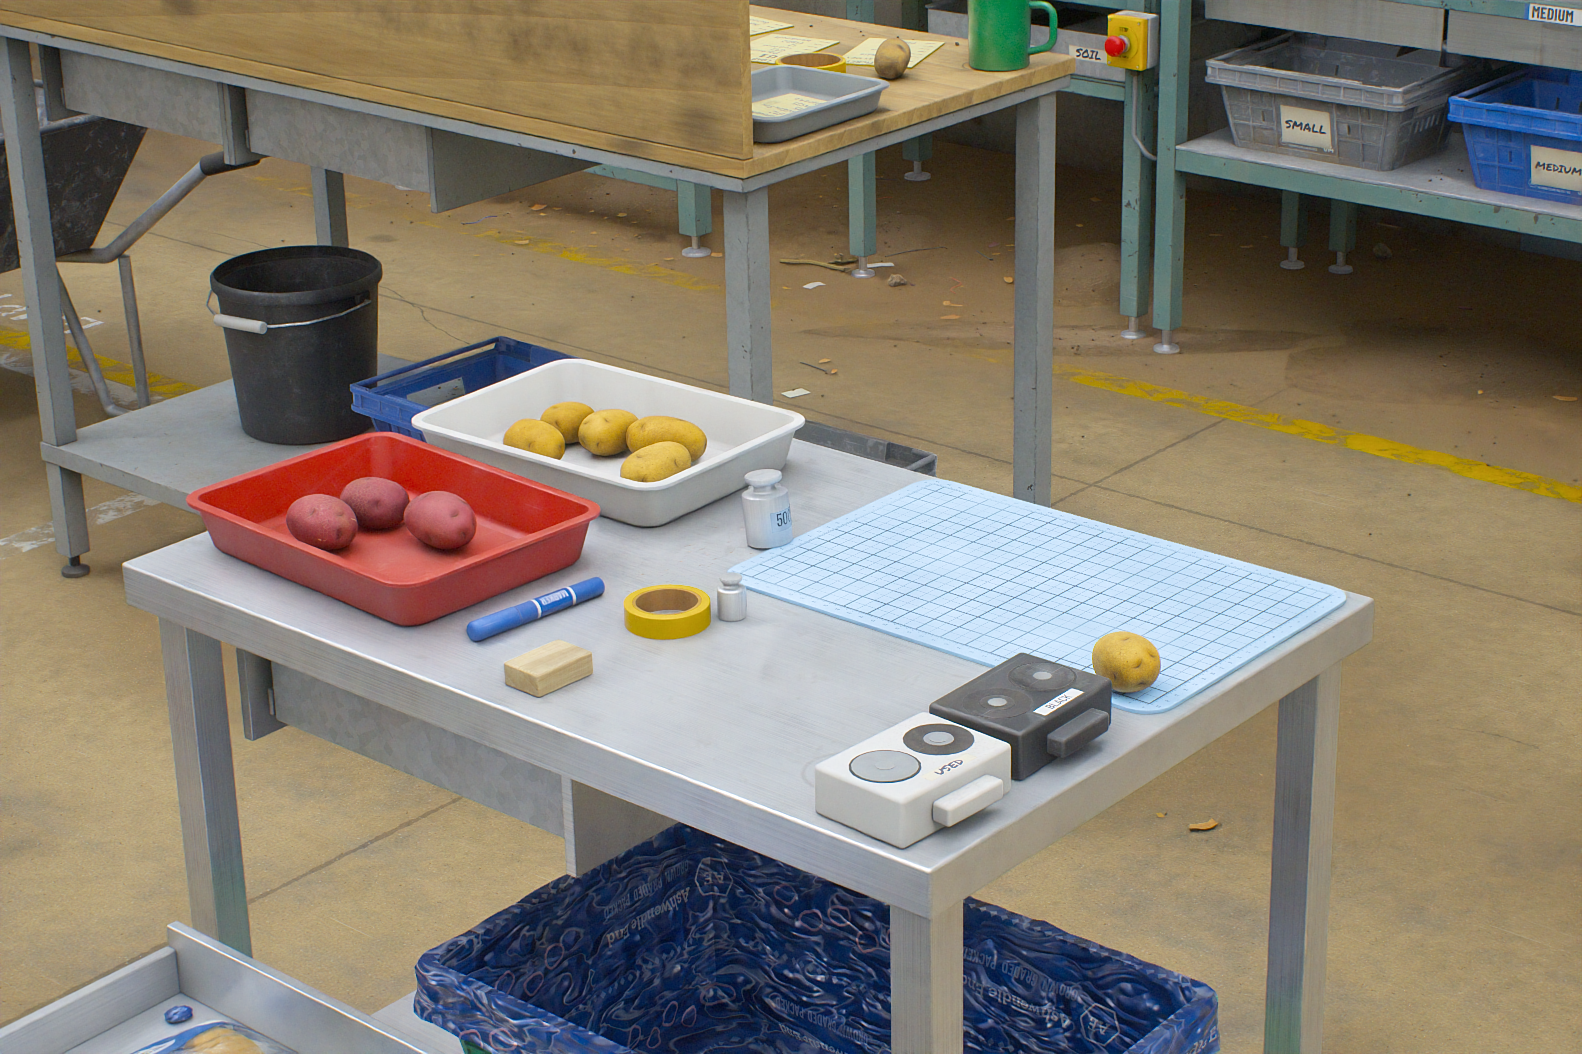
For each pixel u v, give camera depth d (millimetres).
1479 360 5348
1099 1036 2605
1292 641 2343
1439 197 4968
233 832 2653
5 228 4486
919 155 6591
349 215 6449
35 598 4474
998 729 2120
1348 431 5035
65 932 3517
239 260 4522
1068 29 5877
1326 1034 3245
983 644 2342
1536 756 3869
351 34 3691
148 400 5159
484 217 6400
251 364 4402
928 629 2372
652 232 6270
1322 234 6147
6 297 5930
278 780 3881
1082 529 2565
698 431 2714
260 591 2484
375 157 3869
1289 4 5142
